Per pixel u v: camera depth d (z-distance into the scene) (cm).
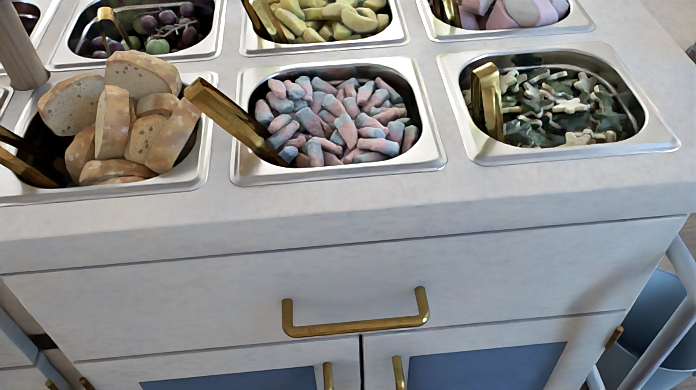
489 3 62.5
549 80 54.7
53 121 50.3
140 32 67.0
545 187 43.3
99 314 49.7
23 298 47.0
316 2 63.2
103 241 42.3
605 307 56.6
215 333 53.7
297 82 54.1
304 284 49.1
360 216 42.8
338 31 58.6
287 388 63.4
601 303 55.9
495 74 43.3
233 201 43.3
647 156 45.2
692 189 43.9
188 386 61.0
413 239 46.0
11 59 51.7
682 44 59.0
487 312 55.3
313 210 42.4
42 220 42.5
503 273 50.5
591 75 55.4
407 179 44.3
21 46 51.5
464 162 45.4
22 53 51.8
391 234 44.7
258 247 44.5
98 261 44.0
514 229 46.3
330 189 43.8
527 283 52.1
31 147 47.4
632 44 56.1
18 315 52.2
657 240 48.9
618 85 52.7
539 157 45.3
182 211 42.7
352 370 61.9
